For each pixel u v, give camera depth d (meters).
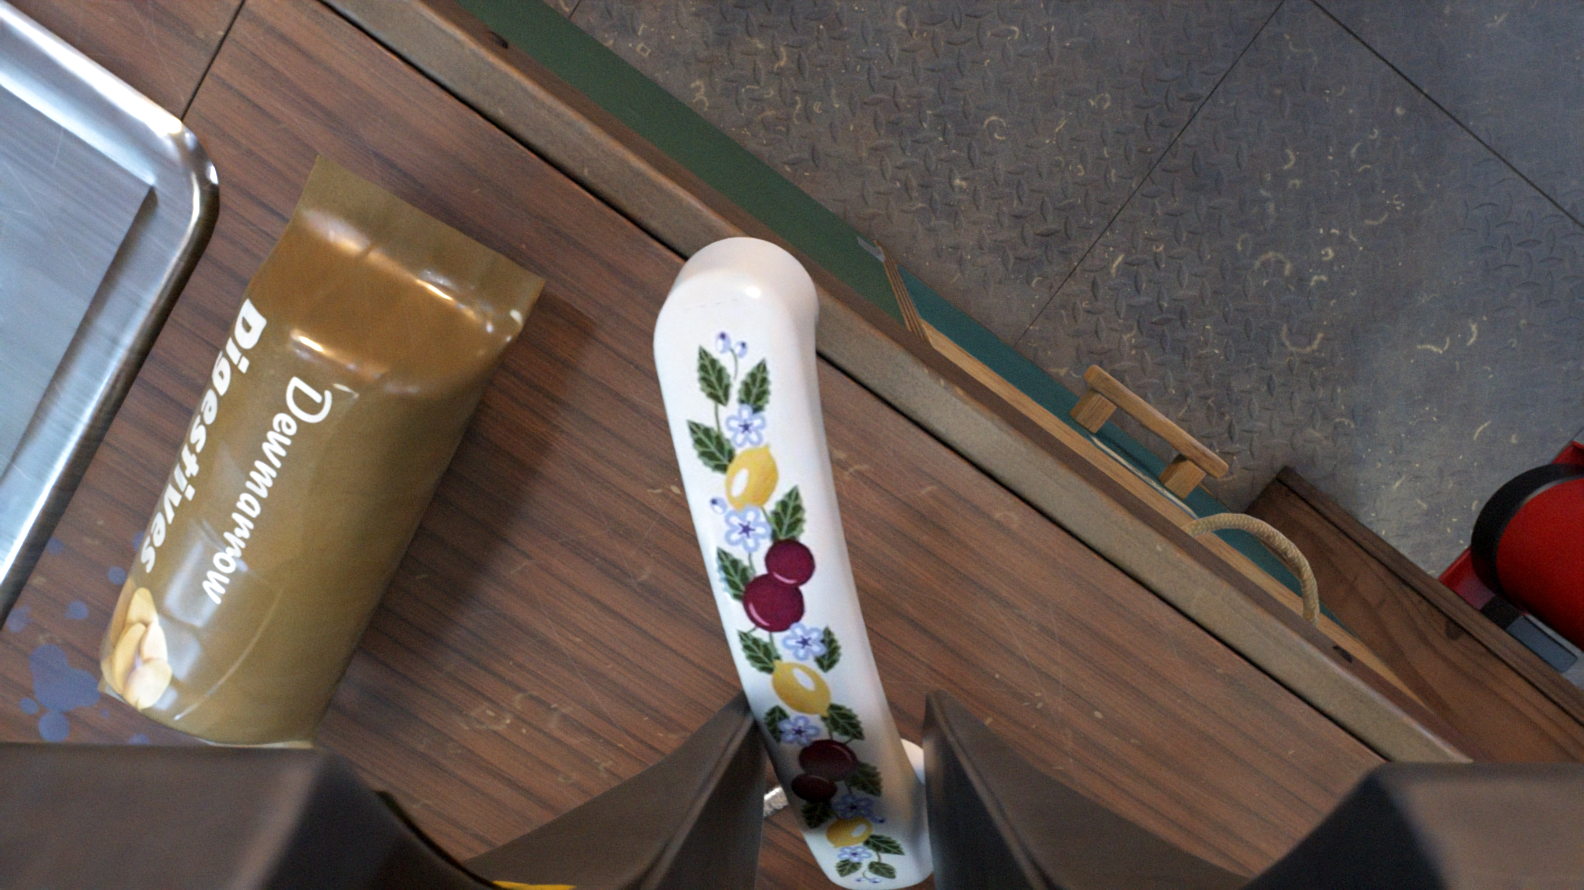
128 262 0.261
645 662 0.293
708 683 0.294
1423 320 1.156
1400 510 1.220
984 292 1.162
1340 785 0.298
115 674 0.236
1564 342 1.159
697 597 0.287
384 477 0.226
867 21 1.086
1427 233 1.129
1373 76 1.086
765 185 0.840
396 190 0.258
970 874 0.098
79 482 0.283
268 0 0.246
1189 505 0.864
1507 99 1.088
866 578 0.284
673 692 0.296
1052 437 0.304
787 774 0.124
